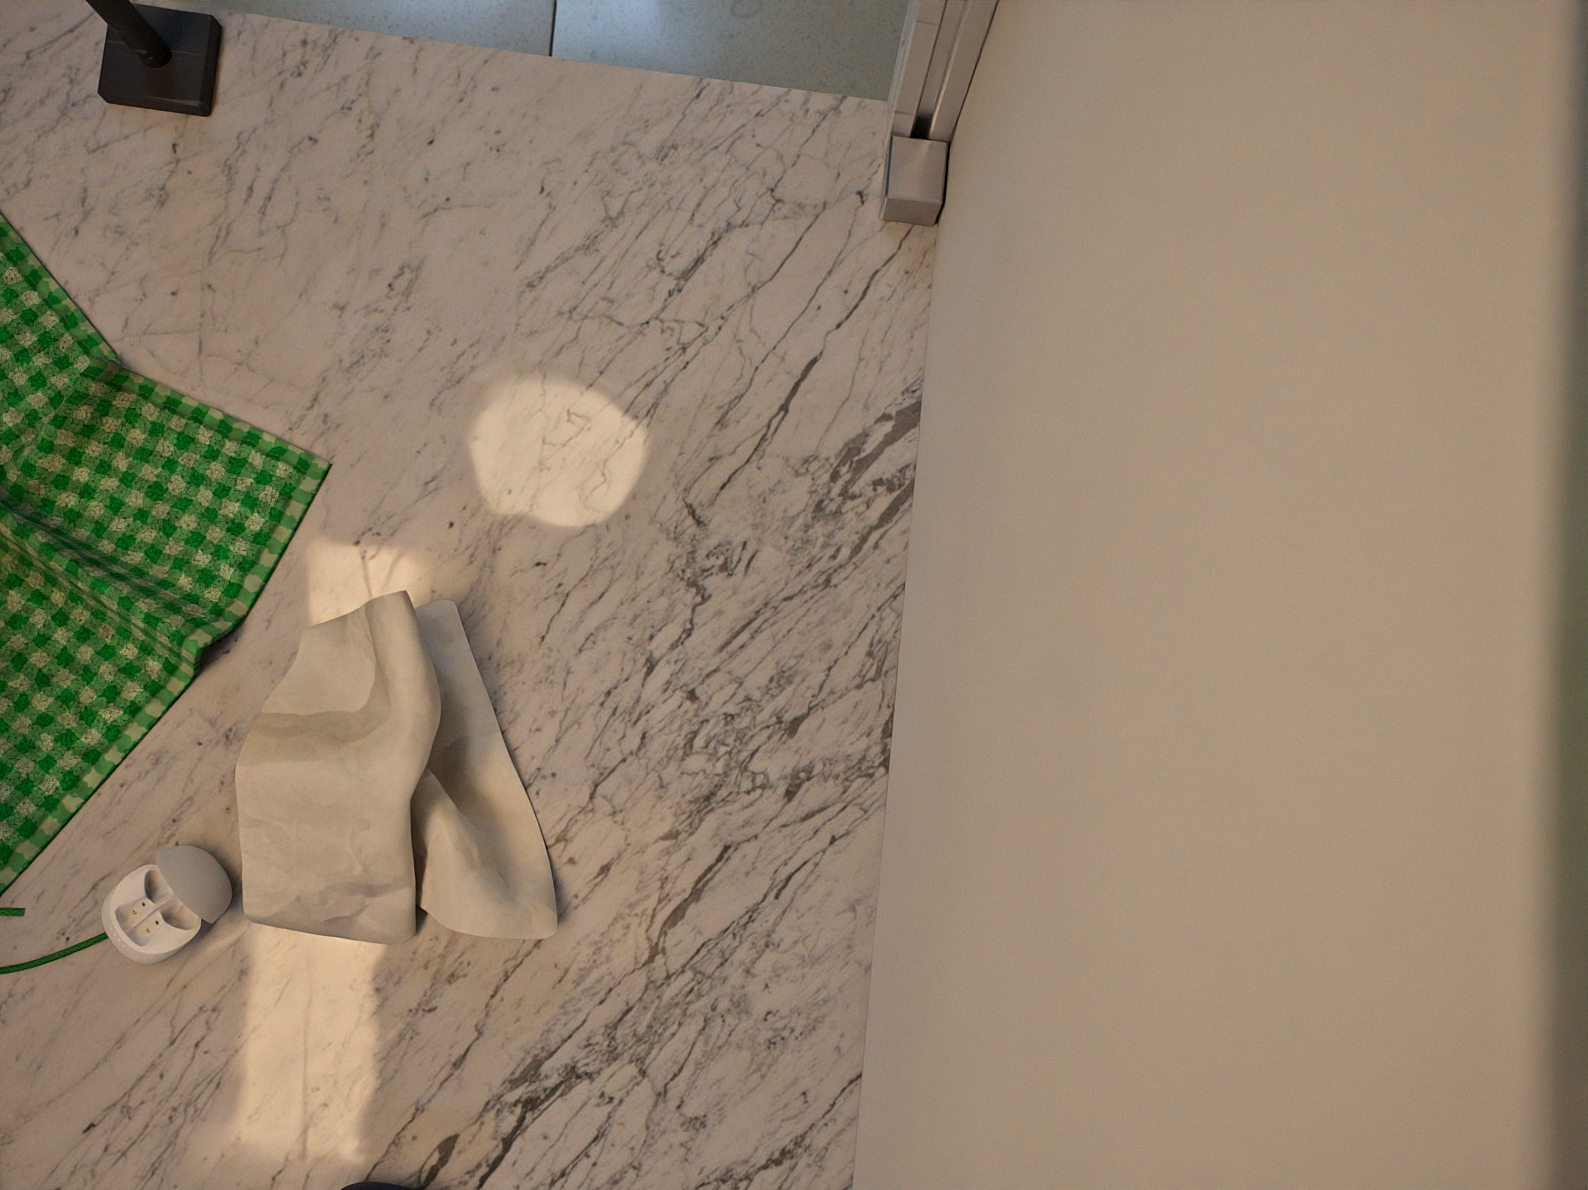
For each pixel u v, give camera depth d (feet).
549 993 2.360
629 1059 2.356
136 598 2.298
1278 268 0.721
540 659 2.429
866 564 2.490
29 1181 2.272
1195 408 0.838
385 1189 2.236
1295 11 0.741
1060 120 1.404
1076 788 1.040
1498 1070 0.447
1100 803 0.965
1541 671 0.444
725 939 2.391
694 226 2.546
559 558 2.453
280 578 2.415
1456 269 0.529
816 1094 2.370
